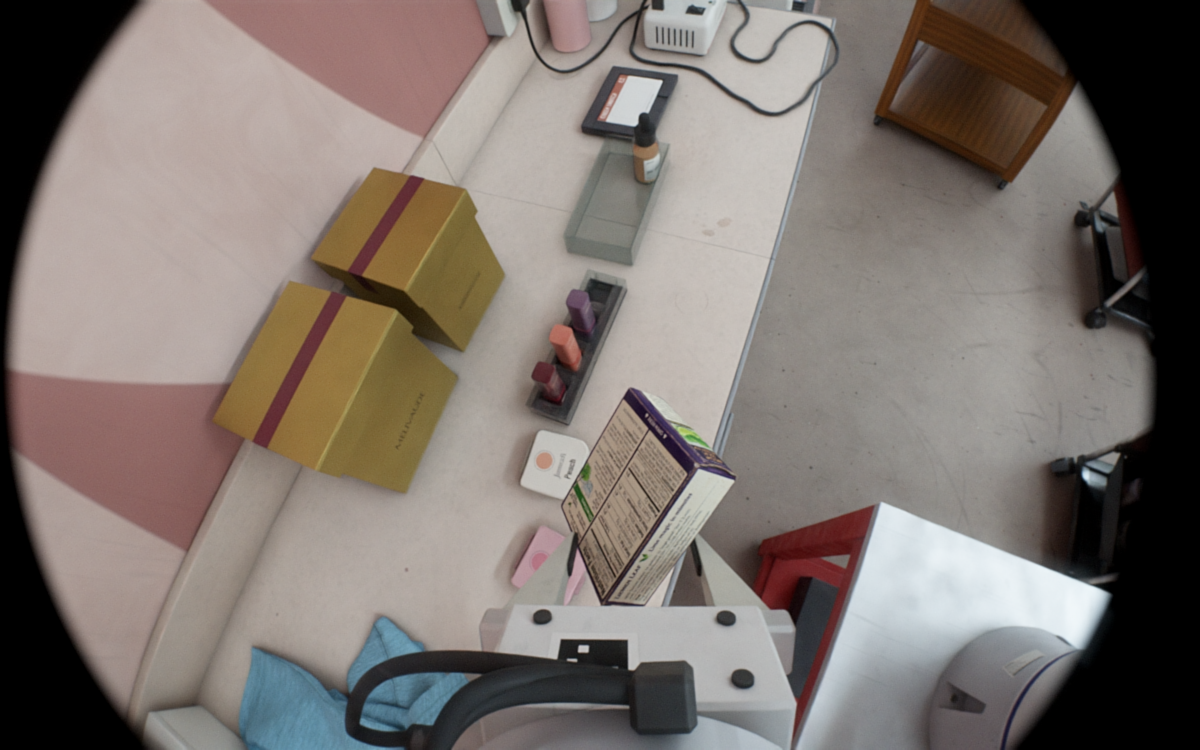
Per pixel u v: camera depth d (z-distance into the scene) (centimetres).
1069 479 112.2
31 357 28.3
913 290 138.0
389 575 50.1
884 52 174.6
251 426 40.7
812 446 126.9
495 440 53.8
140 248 34.5
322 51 43.8
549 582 20.9
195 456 44.3
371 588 49.8
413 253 45.7
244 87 38.1
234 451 48.5
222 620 49.8
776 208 59.3
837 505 120.6
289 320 44.2
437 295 49.9
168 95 32.5
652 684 8.5
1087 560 97.4
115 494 37.2
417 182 49.0
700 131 65.5
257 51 37.9
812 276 144.5
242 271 43.9
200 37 33.0
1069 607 45.2
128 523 38.9
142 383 37.6
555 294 59.5
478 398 56.0
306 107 44.5
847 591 52.4
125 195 32.1
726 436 62.2
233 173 40.0
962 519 114.2
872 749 44.5
